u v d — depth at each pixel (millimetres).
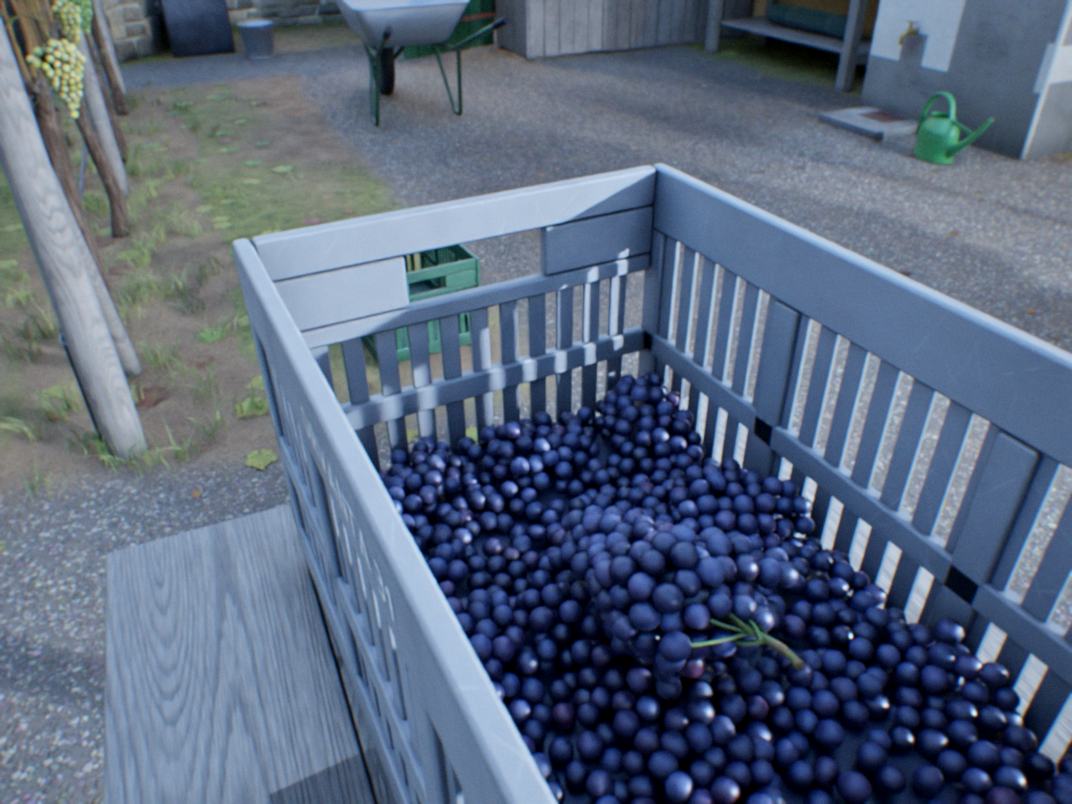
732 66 5779
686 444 639
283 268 526
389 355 598
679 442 635
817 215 3311
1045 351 380
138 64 6228
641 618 392
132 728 537
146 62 6289
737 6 6509
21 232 3310
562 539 505
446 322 606
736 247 560
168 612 621
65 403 2226
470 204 564
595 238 625
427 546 568
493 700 225
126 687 564
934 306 427
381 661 396
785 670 455
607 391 717
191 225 3214
